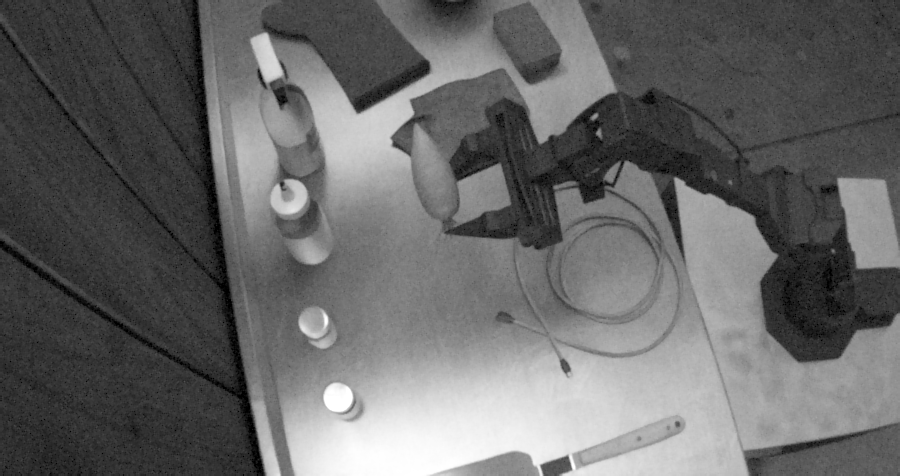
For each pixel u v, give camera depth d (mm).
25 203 394
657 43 2221
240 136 1077
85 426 407
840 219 735
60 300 420
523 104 1072
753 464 1745
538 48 1093
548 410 932
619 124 631
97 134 557
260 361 887
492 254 1010
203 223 893
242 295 904
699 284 1123
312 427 922
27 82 420
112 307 515
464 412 931
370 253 1010
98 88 576
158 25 848
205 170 971
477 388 943
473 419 928
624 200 1040
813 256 1131
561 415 929
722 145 2089
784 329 1085
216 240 948
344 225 1025
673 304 984
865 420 1032
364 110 1093
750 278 1127
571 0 1173
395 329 971
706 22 2260
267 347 961
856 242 1149
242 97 1103
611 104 648
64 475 354
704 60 2202
